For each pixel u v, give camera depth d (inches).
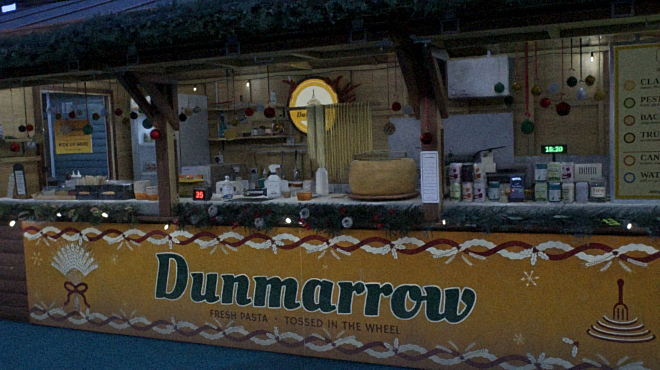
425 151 143.27
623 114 131.45
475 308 142.37
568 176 135.34
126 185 185.56
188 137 268.20
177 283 174.50
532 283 136.95
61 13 170.39
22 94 222.85
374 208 149.33
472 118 237.52
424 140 139.81
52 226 191.15
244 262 165.32
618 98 131.55
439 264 144.75
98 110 407.59
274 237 161.12
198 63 162.36
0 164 214.56
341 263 154.41
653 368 128.89
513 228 136.29
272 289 162.73
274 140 271.55
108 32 131.22
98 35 130.50
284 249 160.29
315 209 154.42
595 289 131.98
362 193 156.68
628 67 130.28
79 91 245.18
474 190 145.26
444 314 145.34
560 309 135.13
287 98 269.25
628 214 126.81
